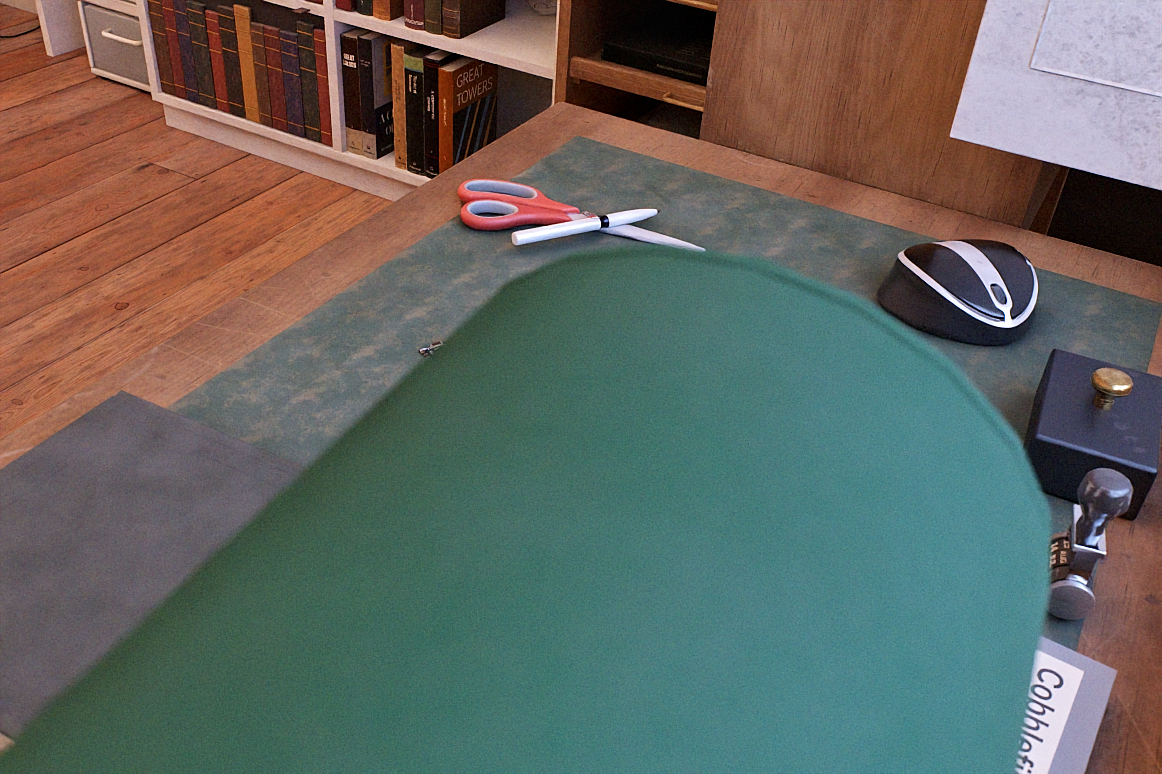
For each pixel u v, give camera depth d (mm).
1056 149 883
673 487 128
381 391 727
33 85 2962
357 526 125
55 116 2815
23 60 3095
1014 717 142
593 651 108
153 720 104
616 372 146
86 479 603
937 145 1050
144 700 107
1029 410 756
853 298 168
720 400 143
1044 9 838
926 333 827
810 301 165
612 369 147
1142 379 723
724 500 128
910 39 1015
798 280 169
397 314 802
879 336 163
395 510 126
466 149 2430
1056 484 678
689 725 105
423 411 147
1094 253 950
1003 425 168
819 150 1110
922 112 1042
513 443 134
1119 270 928
